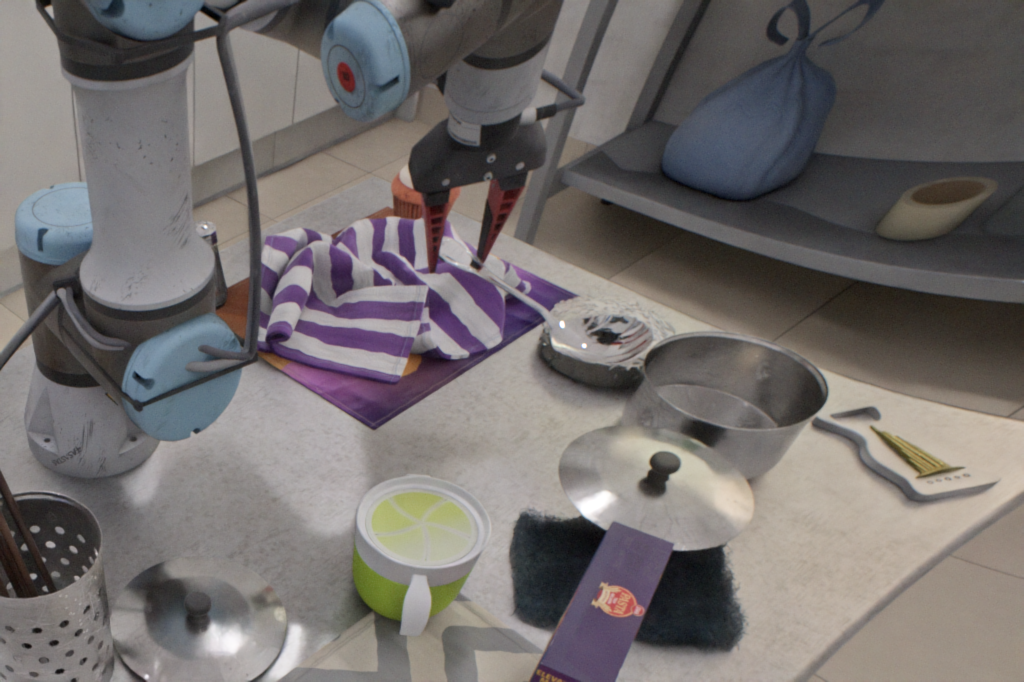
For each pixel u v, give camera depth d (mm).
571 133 2452
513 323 885
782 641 636
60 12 446
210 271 566
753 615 652
